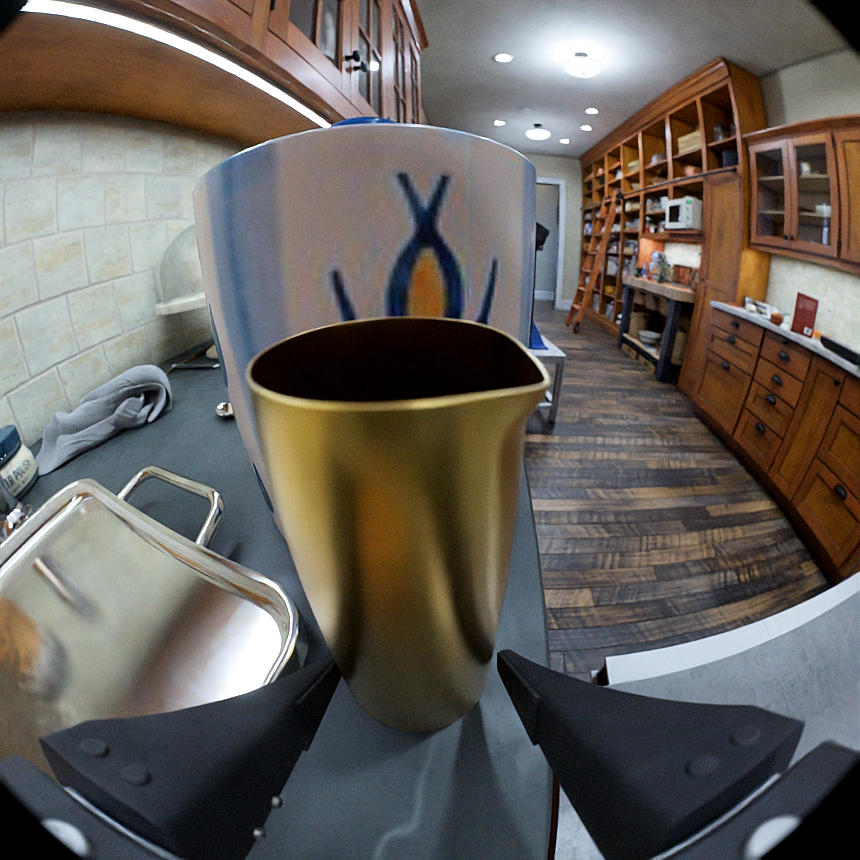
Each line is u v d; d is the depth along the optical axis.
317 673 0.069
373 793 0.060
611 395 2.430
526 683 0.060
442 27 1.396
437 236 0.086
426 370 0.075
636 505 1.340
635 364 3.109
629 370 2.944
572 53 1.513
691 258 2.550
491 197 0.088
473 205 0.086
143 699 0.069
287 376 0.060
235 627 0.115
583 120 2.901
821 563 0.668
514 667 0.071
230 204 0.078
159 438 0.275
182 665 0.091
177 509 0.189
